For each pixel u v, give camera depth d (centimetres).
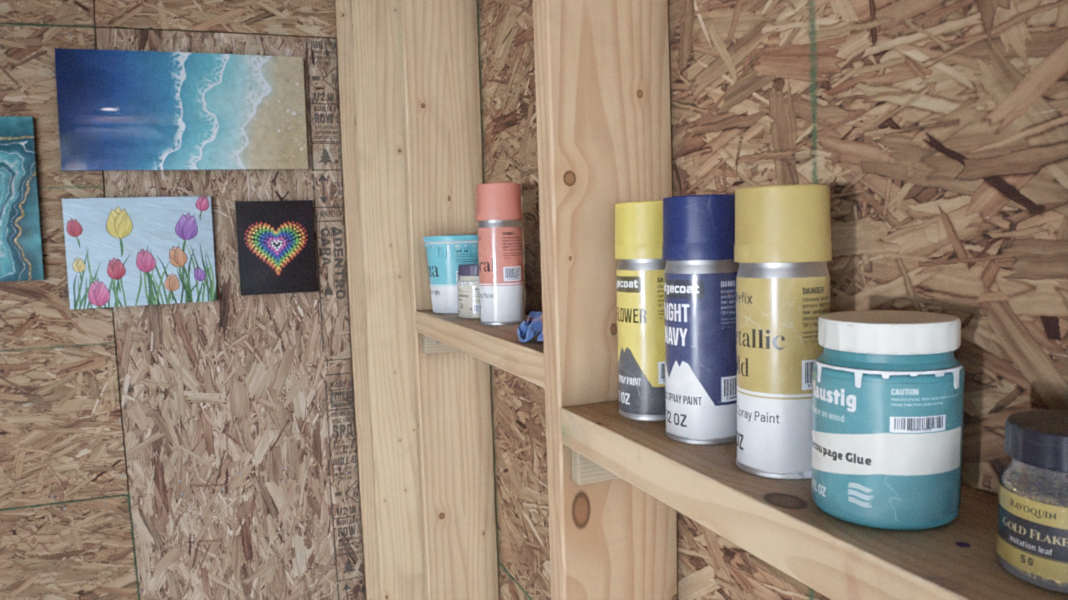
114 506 194.2
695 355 60.3
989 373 46.5
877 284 54.7
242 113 197.8
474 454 141.2
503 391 135.3
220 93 195.4
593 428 69.1
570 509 77.4
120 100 186.7
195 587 203.0
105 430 192.3
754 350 51.8
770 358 51.0
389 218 186.7
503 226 106.1
